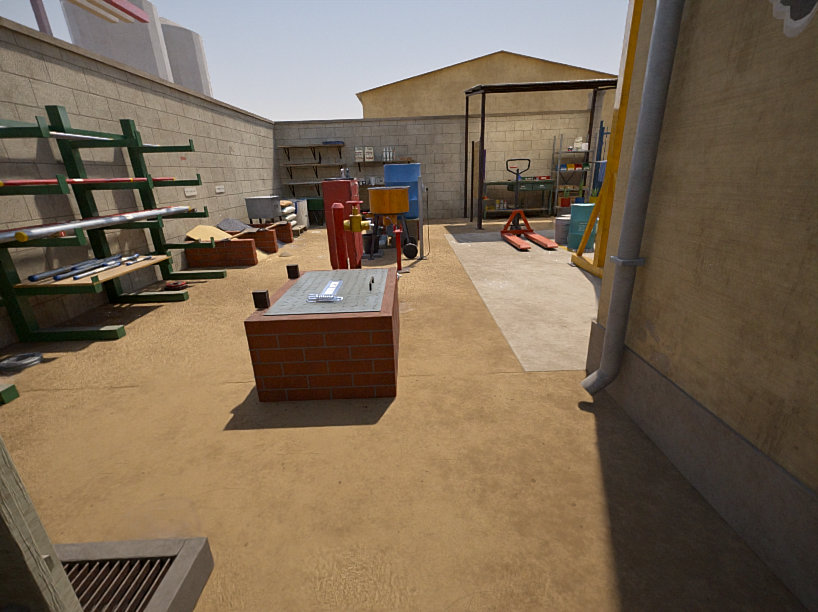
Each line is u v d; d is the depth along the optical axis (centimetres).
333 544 122.9
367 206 931.8
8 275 272.7
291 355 191.9
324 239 698.3
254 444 169.9
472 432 172.2
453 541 122.3
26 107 305.3
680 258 144.4
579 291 358.8
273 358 192.3
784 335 105.9
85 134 350.4
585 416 180.5
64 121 321.9
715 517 127.9
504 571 112.9
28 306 285.6
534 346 252.4
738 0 117.1
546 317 300.0
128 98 416.1
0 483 24.4
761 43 110.1
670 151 148.0
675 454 148.8
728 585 107.7
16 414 199.6
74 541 128.0
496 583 109.7
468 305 332.8
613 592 106.6
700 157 133.3
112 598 99.3
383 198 499.8
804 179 99.3
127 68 412.6
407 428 176.5
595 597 105.5
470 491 140.9
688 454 141.8
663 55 137.9
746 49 114.8
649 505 132.9
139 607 96.9
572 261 458.7
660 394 156.2
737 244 119.6
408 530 126.6
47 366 250.3
